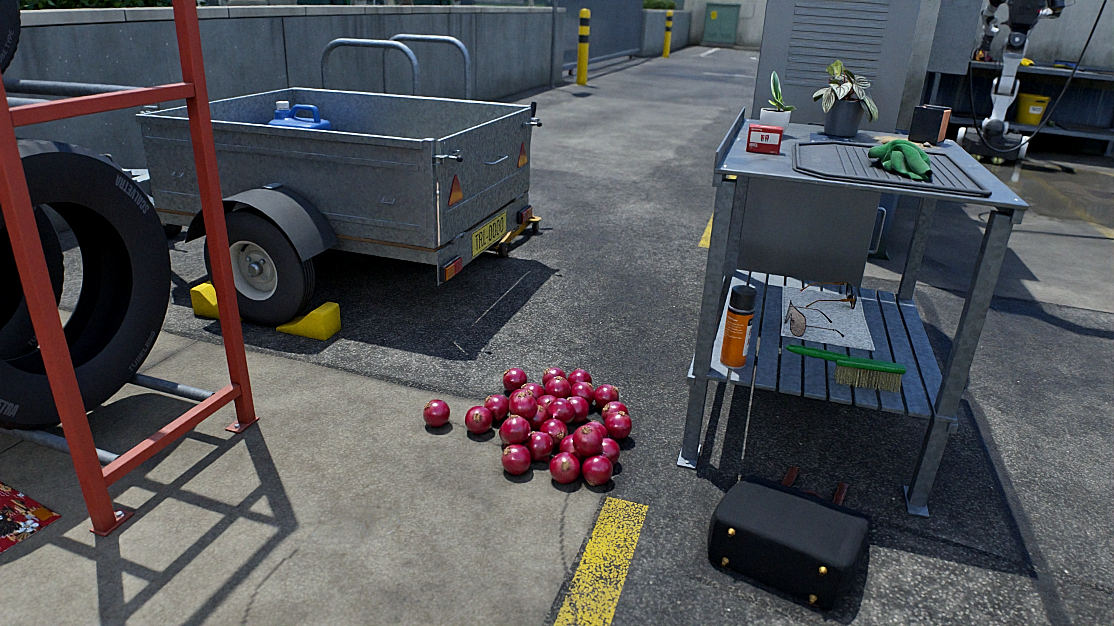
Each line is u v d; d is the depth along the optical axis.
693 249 3.395
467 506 1.621
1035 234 3.918
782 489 1.627
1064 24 6.423
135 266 1.781
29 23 2.956
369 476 1.706
